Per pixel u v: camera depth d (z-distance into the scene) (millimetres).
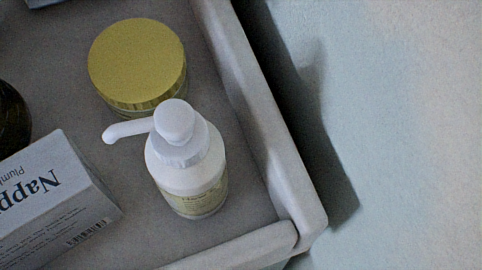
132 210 429
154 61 419
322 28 301
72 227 379
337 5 268
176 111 286
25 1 480
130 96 409
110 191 424
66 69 472
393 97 243
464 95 187
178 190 335
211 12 394
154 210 429
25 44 481
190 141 308
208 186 345
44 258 399
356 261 413
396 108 244
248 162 442
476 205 206
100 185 373
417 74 214
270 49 438
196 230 423
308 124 406
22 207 329
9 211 328
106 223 415
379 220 325
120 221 426
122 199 432
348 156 339
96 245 420
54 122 455
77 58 476
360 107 288
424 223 260
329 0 276
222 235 422
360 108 288
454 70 187
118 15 491
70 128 453
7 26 487
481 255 216
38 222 335
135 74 415
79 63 474
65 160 339
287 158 354
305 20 325
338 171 373
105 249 419
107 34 427
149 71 416
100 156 445
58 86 467
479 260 219
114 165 442
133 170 440
